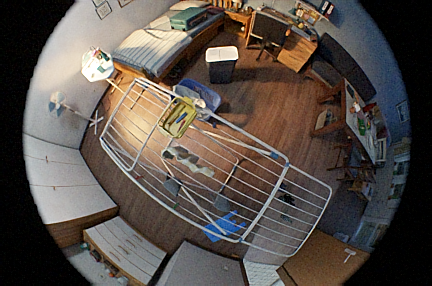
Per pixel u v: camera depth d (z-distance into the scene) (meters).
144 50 1.216
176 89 1.410
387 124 0.815
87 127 1.549
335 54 1.131
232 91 1.668
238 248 1.249
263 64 1.779
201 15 1.313
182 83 1.455
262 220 1.337
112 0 0.496
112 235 0.803
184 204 1.387
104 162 1.464
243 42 1.885
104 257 0.417
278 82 1.713
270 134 1.556
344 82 0.941
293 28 1.091
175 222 1.332
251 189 1.426
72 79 0.821
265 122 1.586
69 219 0.338
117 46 1.344
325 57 1.351
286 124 1.583
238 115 1.602
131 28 1.322
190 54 1.684
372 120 0.848
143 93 1.677
